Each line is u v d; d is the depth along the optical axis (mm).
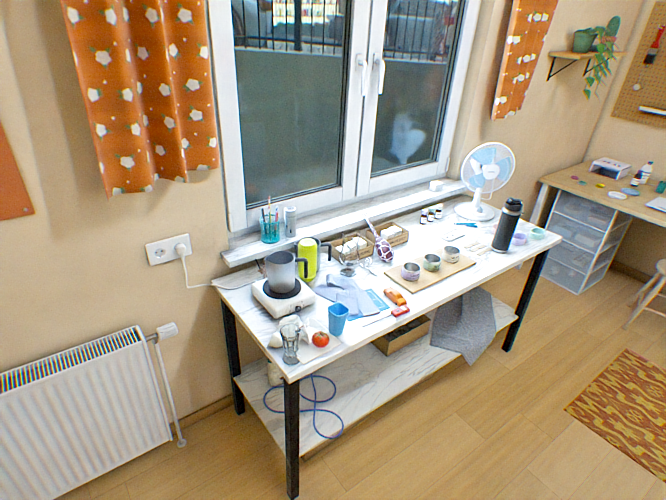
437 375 2321
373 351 2075
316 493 1752
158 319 1625
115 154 1161
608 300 2959
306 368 1291
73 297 1385
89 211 1288
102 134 1126
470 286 1701
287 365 1298
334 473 1828
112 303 1478
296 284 1551
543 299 2942
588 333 2657
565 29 2317
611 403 2191
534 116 2548
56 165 1178
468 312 2347
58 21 1035
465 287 1680
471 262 1815
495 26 1973
